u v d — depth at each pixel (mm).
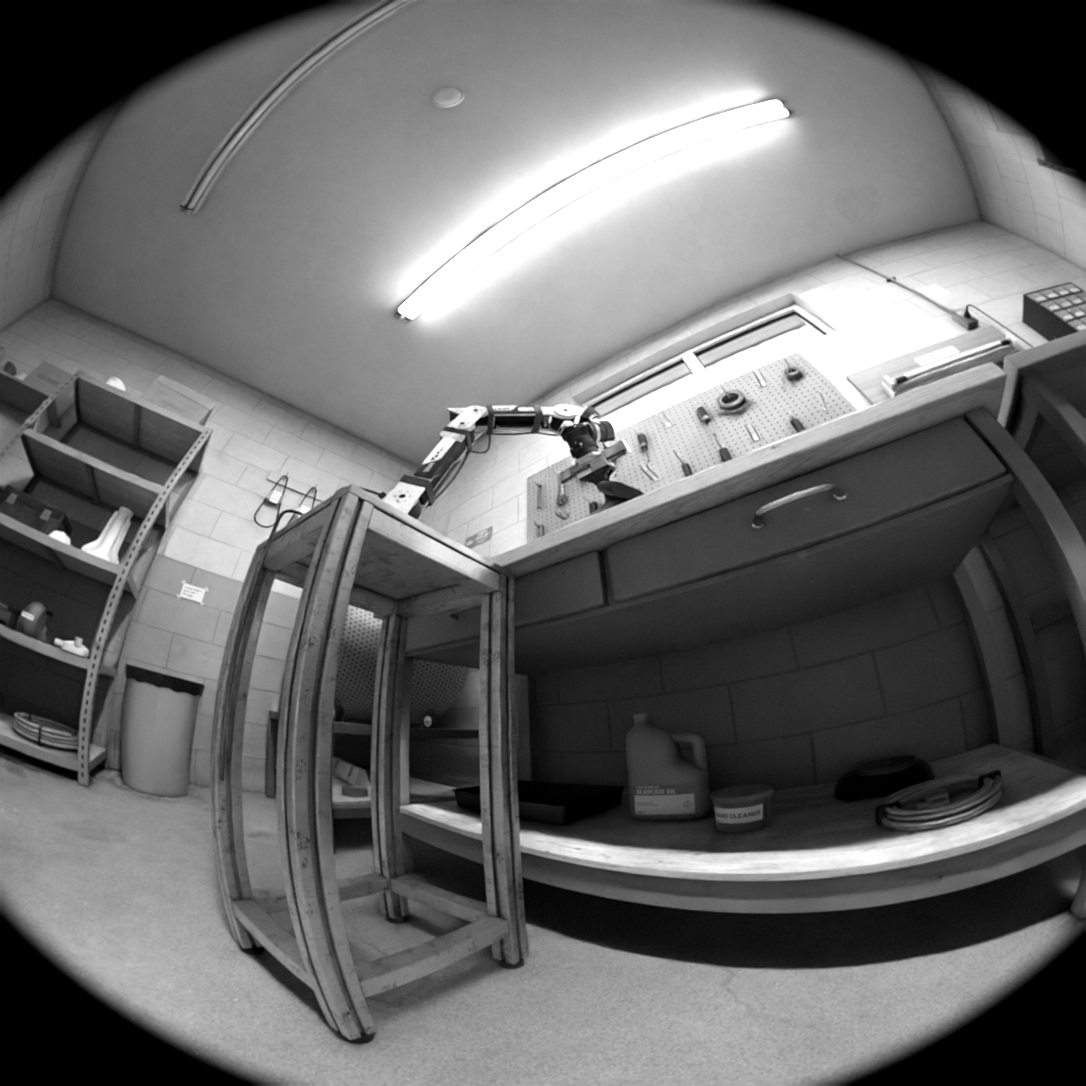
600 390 2025
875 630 749
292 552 481
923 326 802
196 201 557
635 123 624
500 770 473
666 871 354
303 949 135
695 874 329
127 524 1037
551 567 742
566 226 1217
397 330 1741
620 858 422
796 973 148
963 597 555
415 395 2222
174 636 1208
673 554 579
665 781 652
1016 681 425
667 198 1028
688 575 548
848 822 357
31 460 626
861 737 657
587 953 317
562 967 275
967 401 296
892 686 661
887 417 362
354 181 825
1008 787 192
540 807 671
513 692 567
